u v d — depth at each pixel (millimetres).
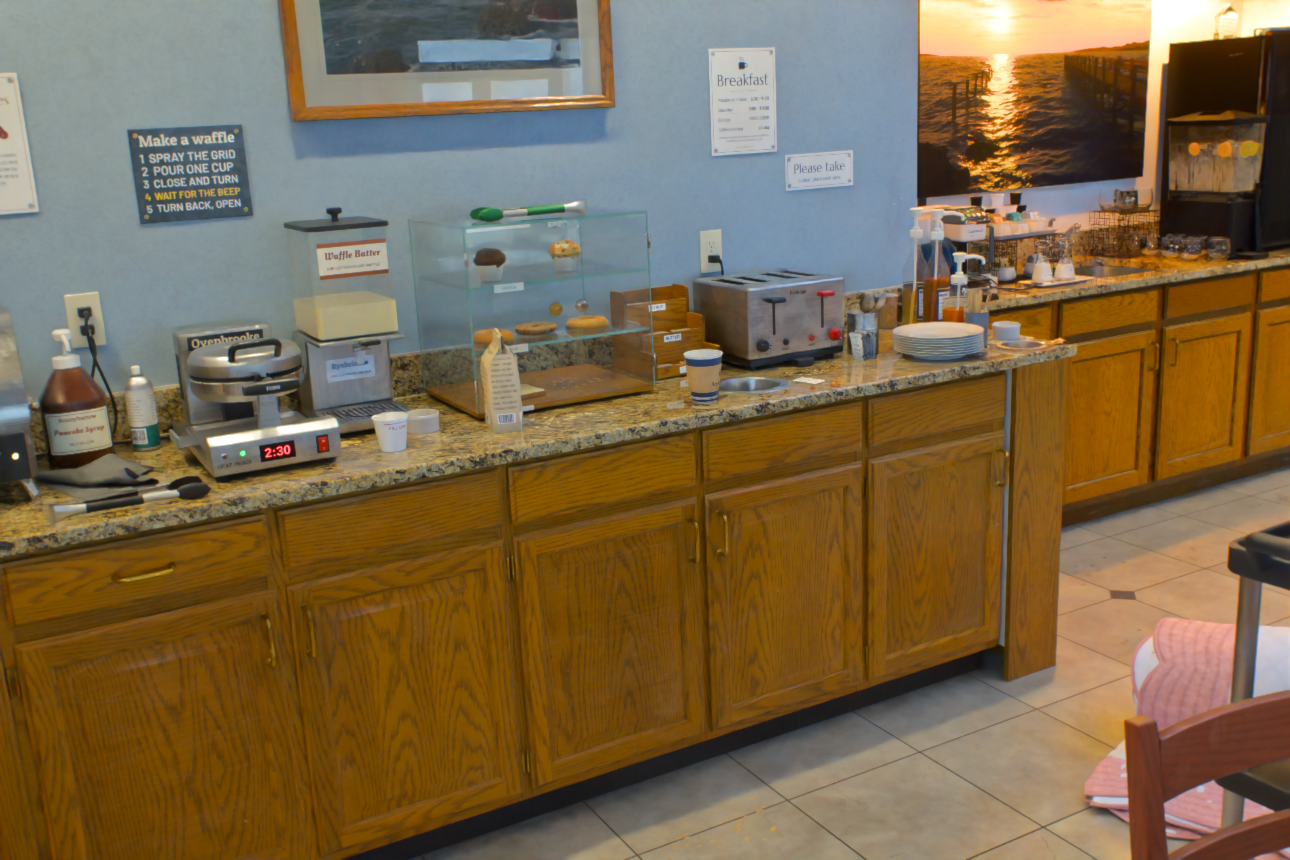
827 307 3210
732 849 2703
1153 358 4533
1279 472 5141
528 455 2547
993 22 4621
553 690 2720
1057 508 3374
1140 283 4392
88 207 2647
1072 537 4504
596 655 2749
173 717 2313
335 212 2701
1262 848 1485
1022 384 3217
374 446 2590
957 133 4640
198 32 2686
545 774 2743
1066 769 2958
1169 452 4693
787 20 3407
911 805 2839
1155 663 2922
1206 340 4671
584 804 2908
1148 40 5035
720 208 3419
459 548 2544
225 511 2266
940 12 4491
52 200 2611
